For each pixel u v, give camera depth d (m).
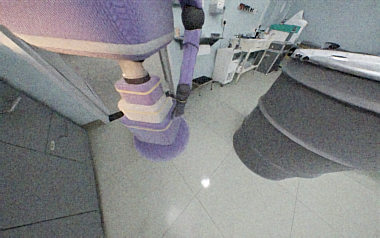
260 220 0.606
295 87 0.395
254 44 1.544
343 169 0.411
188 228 0.563
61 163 0.501
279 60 2.514
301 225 0.602
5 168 0.327
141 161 0.814
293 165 0.516
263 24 2.140
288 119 0.434
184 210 0.617
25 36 0.236
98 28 0.199
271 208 0.651
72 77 0.808
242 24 1.723
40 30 0.219
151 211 0.604
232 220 0.599
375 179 0.831
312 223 0.612
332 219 0.631
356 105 0.263
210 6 1.097
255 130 0.643
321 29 2.550
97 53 0.256
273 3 1.892
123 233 0.535
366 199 0.722
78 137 0.731
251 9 1.604
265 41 1.750
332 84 0.297
